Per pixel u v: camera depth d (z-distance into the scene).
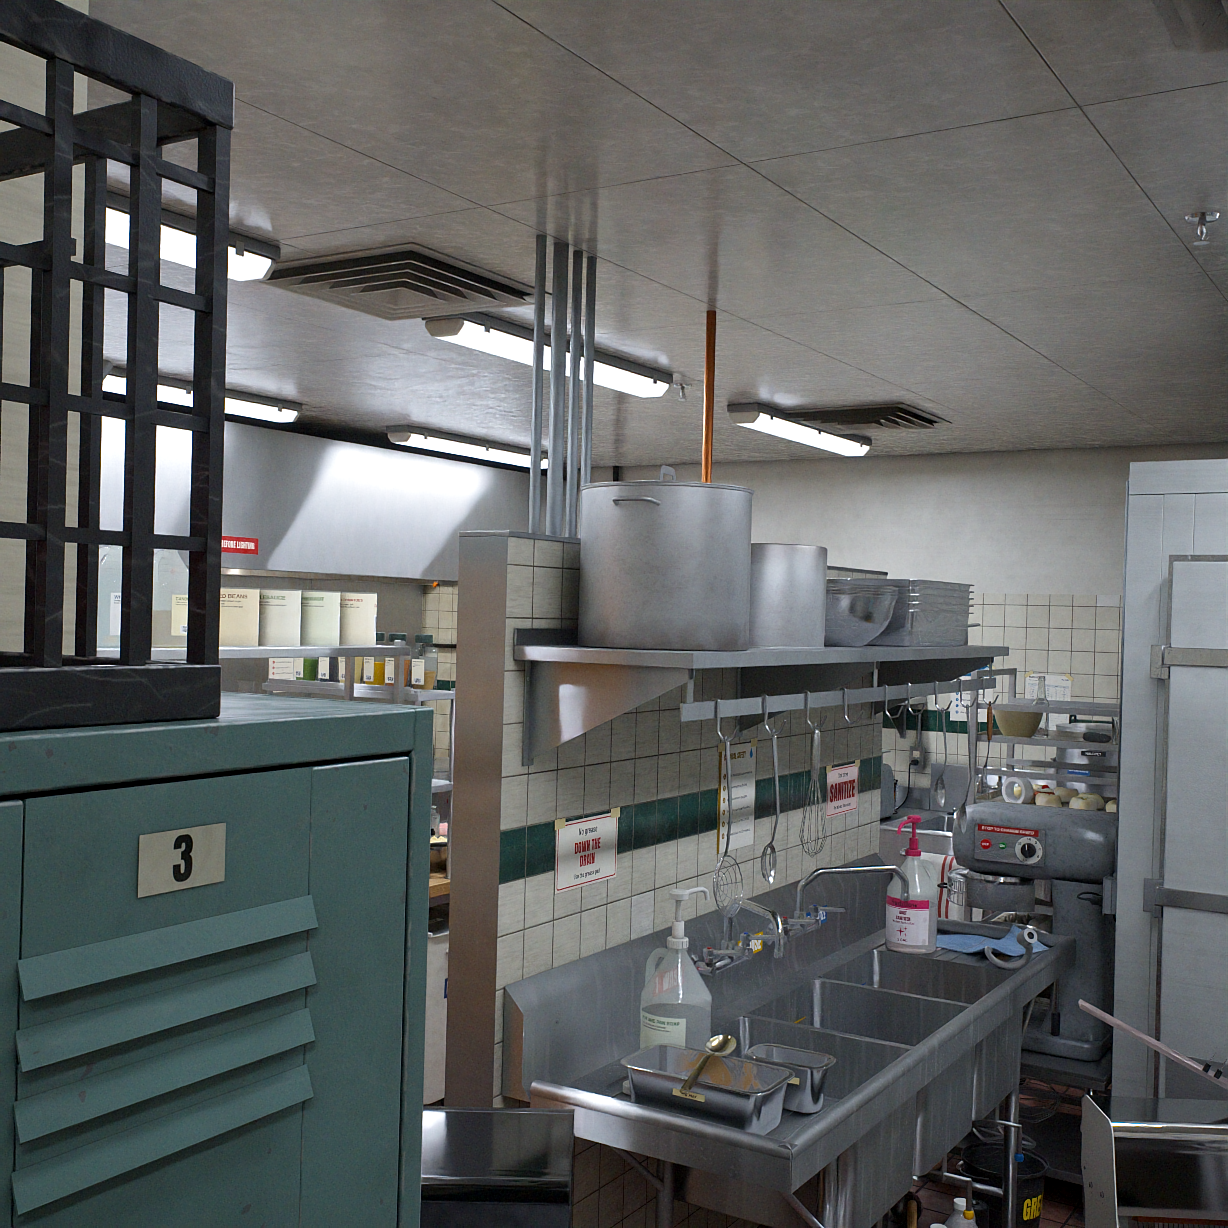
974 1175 4.152
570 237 3.152
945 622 3.992
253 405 5.649
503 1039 2.834
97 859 0.542
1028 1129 4.728
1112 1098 3.528
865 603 3.509
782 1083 2.655
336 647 4.367
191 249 3.109
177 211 3.037
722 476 7.674
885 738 7.167
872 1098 2.822
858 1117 2.761
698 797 3.523
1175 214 2.868
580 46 2.093
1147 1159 3.335
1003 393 5.132
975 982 4.009
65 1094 0.532
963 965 4.028
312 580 7.954
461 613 2.858
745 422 5.543
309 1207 0.647
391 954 0.690
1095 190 2.721
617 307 3.857
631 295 3.708
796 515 7.437
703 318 3.970
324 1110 0.653
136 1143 0.559
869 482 7.220
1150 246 3.111
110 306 4.038
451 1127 2.298
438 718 8.728
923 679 4.434
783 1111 2.798
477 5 1.962
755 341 4.281
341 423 6.465
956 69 2.144
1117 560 6.565
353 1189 0.672
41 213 0.945
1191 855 4.021
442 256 3.330
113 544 0.566
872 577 4.489
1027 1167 4.273
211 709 0.610
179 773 0.575
